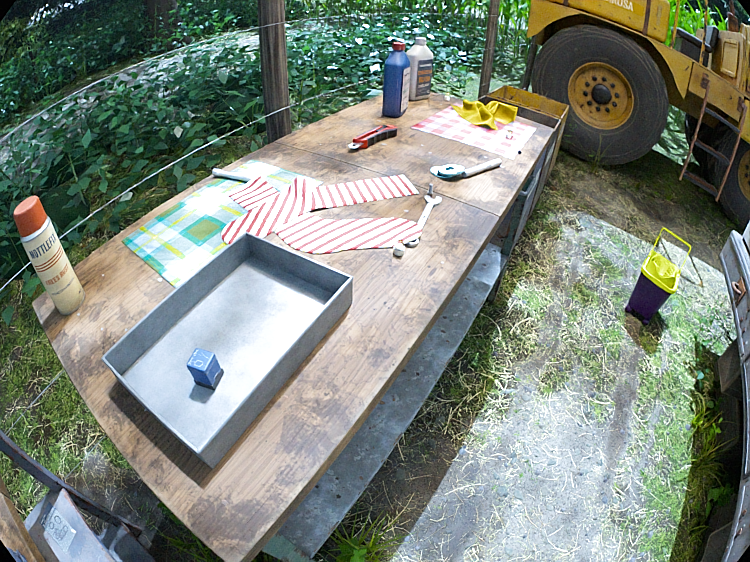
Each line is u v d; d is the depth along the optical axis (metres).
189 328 0.501
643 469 1.108
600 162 2.987
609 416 1.304
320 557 0.941
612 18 2.109
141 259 0.608
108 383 0.422
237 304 0.540
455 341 1.227
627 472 1.111
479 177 0.859
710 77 1.795
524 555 0.933
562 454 1.201
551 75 2.760
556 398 1.381
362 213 0.724
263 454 0.384
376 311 0.547
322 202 0.739
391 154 0.921
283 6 0.887
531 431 1.279
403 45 0.992
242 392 0.436
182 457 0.367
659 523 0.918
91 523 0.854
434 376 1.128
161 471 0.349
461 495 1.109
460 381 1.444
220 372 0.443
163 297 0.545
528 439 1.256
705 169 3.122
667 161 3.639
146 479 0.338
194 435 0.387
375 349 0.499
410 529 1.023
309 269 0.558
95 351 0.456
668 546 0.828
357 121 1.088
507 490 1.114
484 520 1.039
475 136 1.050
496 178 0.863
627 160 2.807
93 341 0.468
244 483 0.356
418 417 1.328
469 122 1.138
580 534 0.960
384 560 0.944
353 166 0.865
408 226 0.690
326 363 0.480
